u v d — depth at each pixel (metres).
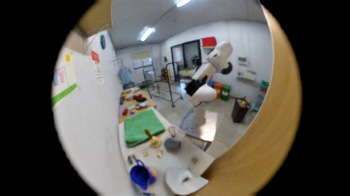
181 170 0.218
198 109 0.591
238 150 0.144
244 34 0.859
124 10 0.391
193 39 2.250
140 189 0.106
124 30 1.155
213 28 1.458
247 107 1.000
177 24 1.700
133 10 0.519
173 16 1.160
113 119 0.502
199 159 0.268
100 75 0.458
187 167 0.239
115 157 0.205
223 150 0.846
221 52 0.246
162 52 4.127
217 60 0.235
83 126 0.099
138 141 0.363
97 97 0.327
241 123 1.189
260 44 0.622
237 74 1.645
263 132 0.062
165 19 1.277
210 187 0.080
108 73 0.809
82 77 0.150
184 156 0.298
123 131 0.458
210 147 0.975
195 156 0.277
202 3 0.537
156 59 4.225
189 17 1.232
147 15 0.885
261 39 0.502
